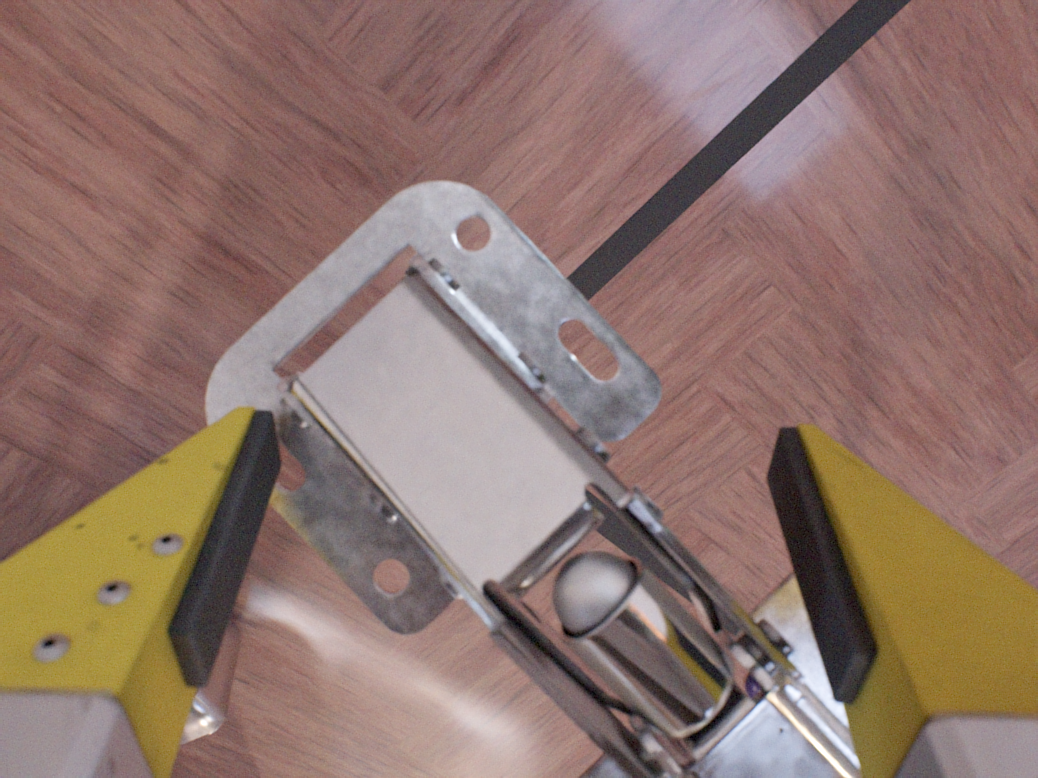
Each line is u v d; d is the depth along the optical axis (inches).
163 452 16.10
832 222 15.49
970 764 2.45
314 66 12.97
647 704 3.31
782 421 17.70
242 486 3.52
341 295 4.19
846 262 15.96
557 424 3.38
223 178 13.65
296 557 17.84
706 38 13.53
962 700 2.72
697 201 14.93
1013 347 17.50
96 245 13.93
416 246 4.21
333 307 4.19
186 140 13.28
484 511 3.33
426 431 3.46
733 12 13.39
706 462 17.99
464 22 12.94
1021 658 2.86
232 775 21.10
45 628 2.82
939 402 17.99
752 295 16.05
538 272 4.21
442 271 3.89
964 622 2.98
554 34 13.20
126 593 2.94
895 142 14.86
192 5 12.34
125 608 2.90
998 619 3.00
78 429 15.62
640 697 3.30
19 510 16.34
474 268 4.21
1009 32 14.14
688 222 15.11
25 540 16.71
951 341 17.22
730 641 3.52
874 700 3.04
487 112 13.66
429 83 13.32
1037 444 18.98
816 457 3.73
